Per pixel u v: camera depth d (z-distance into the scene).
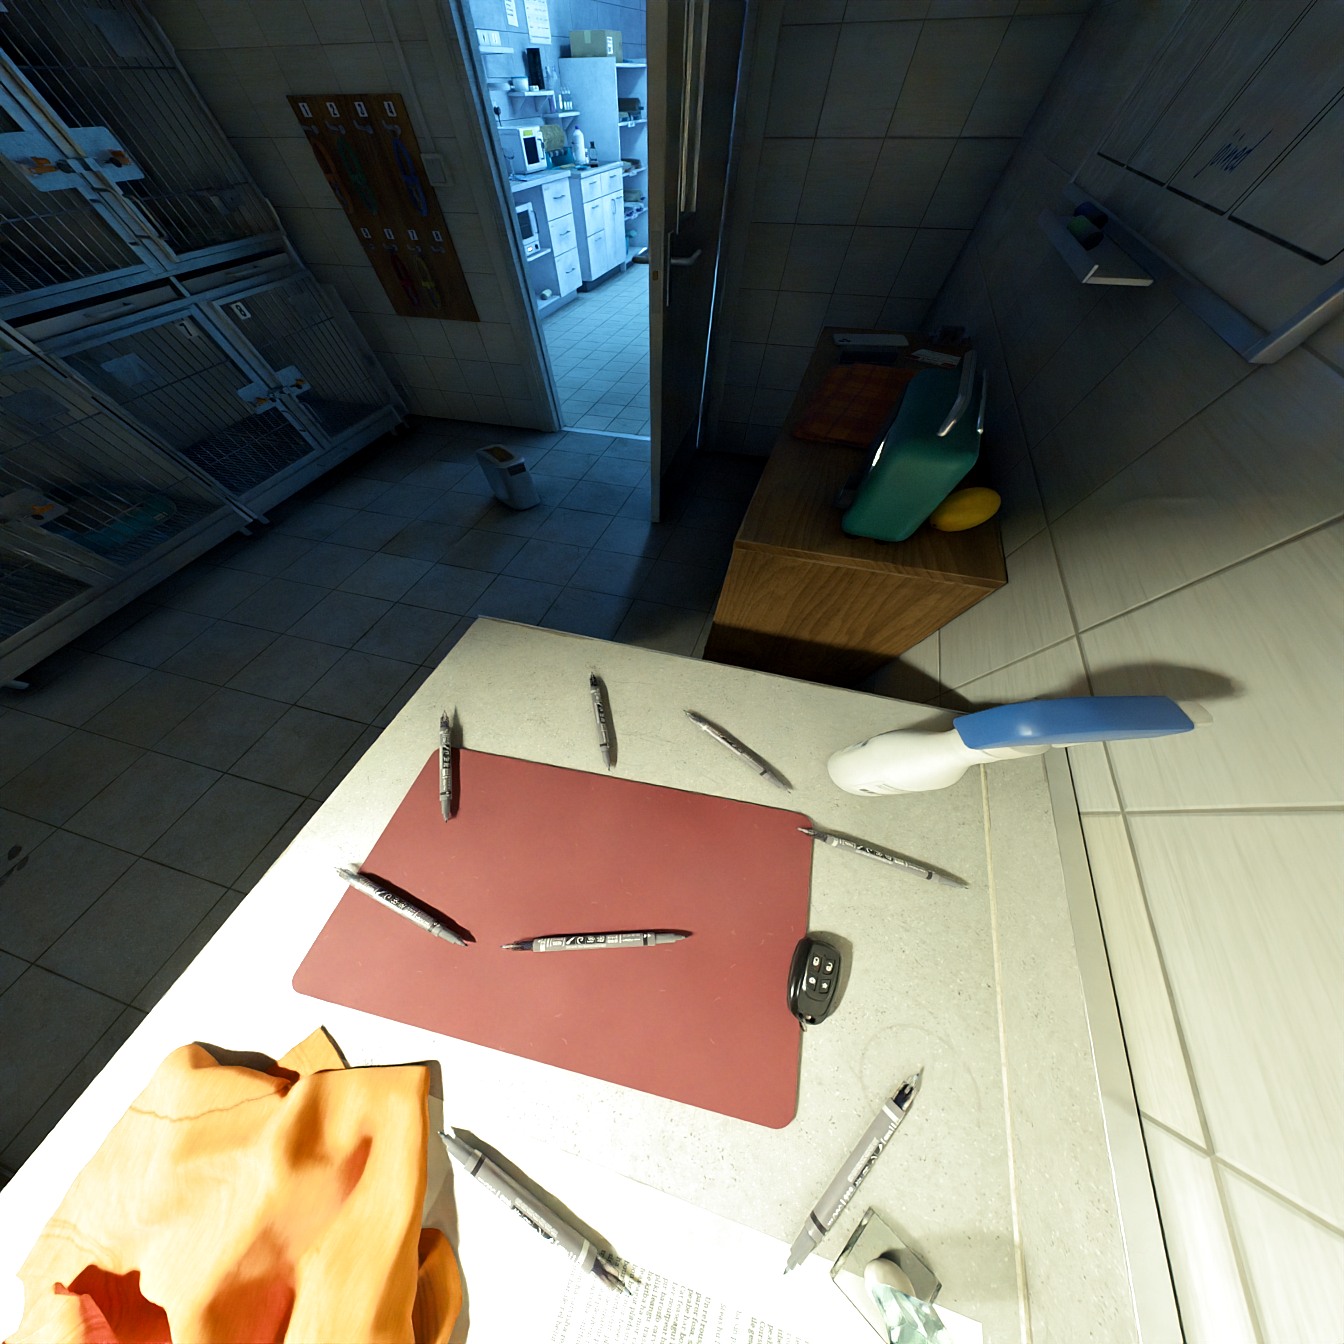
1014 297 0.781
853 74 1.115
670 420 1.568
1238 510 0.277
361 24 1.243
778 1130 0.260
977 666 0.490
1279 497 0.258
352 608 1.652
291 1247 0.227
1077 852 0.290
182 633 1.588
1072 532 0.418
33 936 1.024
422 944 0.316
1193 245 0.381
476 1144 0.258
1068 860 0.287
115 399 1.790
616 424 2.505
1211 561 0.282
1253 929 0.204
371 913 0.328
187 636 1.579
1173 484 0.330
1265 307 0.296
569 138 3.701
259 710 1.387
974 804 0.374
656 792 0.381
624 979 0.302
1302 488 0.248
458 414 2.520
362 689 1.430
